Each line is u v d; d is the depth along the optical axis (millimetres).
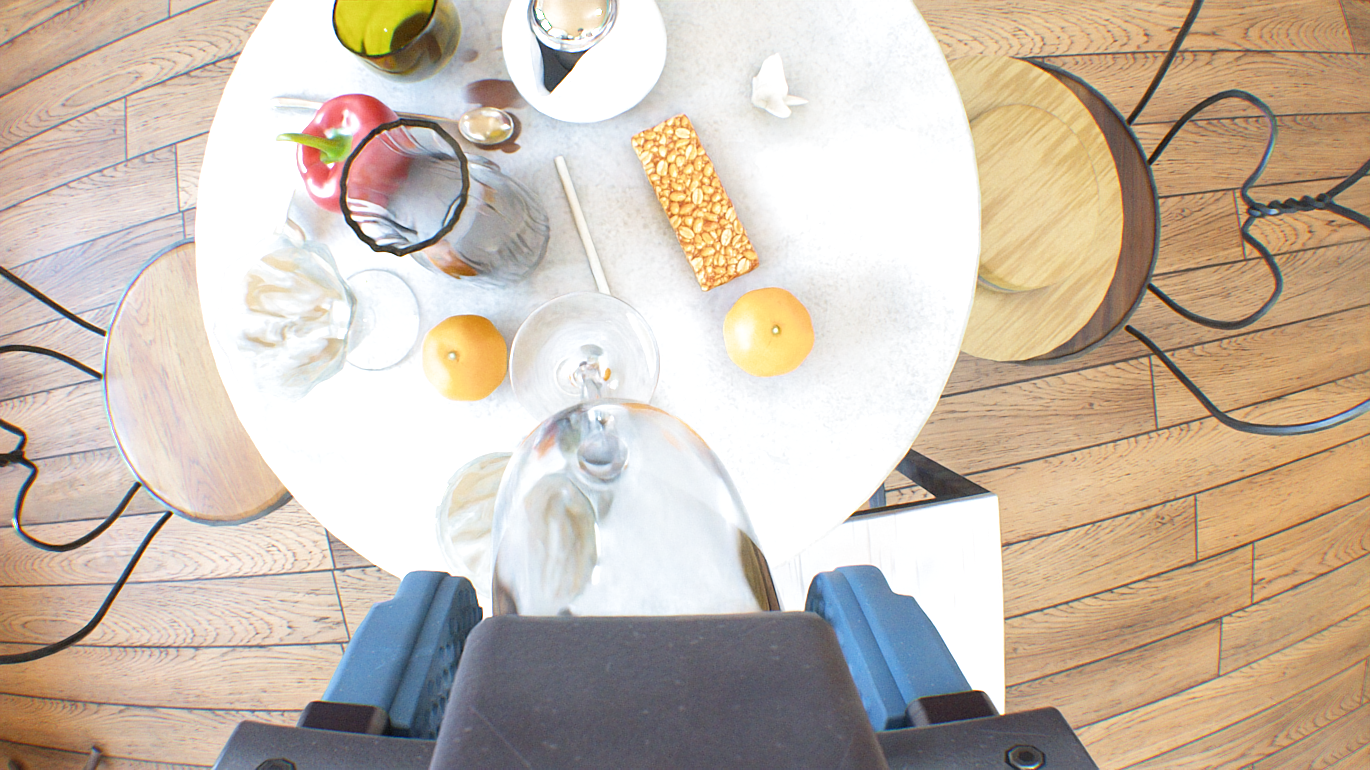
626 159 590
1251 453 1309
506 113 583
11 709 1402
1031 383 1321
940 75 582
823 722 55
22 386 1379
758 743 53
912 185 584
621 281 592
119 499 1375
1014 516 1326
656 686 60
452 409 597
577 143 591
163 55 1354
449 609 122
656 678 61
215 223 600
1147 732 1325
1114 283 861
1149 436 1315
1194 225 1304
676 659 63
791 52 585
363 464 600
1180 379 719
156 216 1360
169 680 1381
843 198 586
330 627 1366
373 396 599
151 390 898
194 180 1357
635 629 68
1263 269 1300
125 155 1361
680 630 67
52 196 1368
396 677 102
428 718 101
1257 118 1294
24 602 1392
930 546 703
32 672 1396
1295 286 1298
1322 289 1296
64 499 1380
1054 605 1327
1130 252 859
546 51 584
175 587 1375
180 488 899
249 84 597
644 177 590
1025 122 786
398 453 599
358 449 600
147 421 899
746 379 591
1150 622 1321
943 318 586
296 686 1371
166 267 893
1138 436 1316
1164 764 1325
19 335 1377
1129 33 1300
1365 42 1276
